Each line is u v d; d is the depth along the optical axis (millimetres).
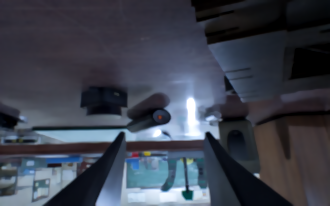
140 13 128
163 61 190
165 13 129
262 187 94
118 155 119
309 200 379
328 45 91
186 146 1885
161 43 161
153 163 4192
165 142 1890
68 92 263
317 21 67
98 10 124
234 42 74
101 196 92
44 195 7904
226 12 64
